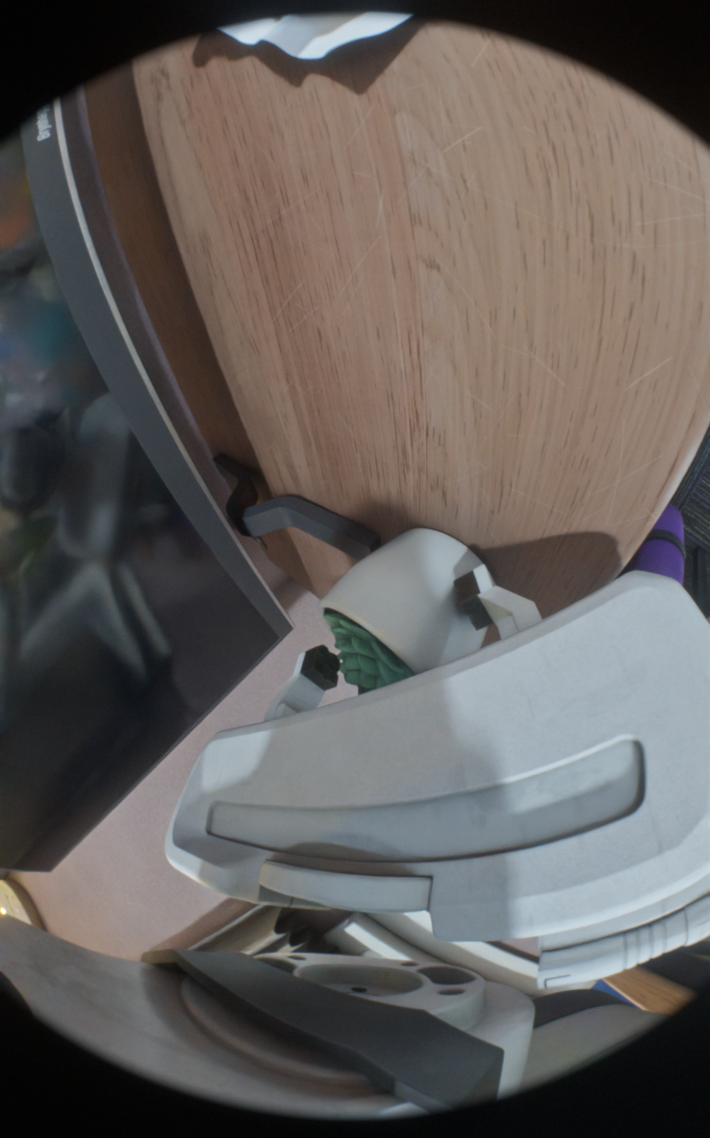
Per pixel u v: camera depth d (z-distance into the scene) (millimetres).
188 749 465
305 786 80
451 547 143
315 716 102
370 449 149
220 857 64
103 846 329
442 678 81
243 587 257
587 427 70
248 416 210
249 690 526
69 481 116
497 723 61
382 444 141
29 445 90
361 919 247
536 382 72
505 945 190
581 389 63
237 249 94
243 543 523
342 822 66
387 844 55
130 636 187
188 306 151
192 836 82
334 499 210
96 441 119
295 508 230
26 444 88
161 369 281
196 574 213
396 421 124
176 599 208
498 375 79
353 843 59
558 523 100
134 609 182
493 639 188
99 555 147
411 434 124
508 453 98
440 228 52
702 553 378
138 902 261
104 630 167
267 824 78
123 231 111
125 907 246
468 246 53
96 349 94
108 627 169
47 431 95
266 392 172
